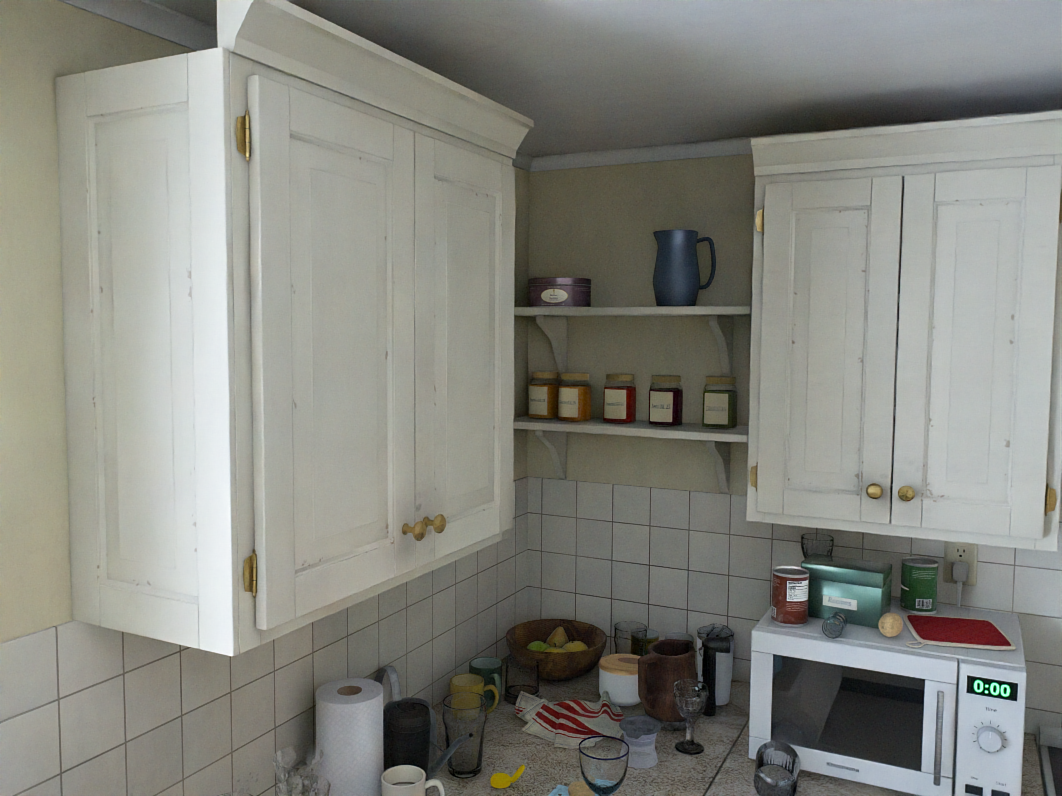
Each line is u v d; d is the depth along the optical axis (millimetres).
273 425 1160
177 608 1180
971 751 1679
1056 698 2004
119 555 1230
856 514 1864
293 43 1164
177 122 1135
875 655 1746
